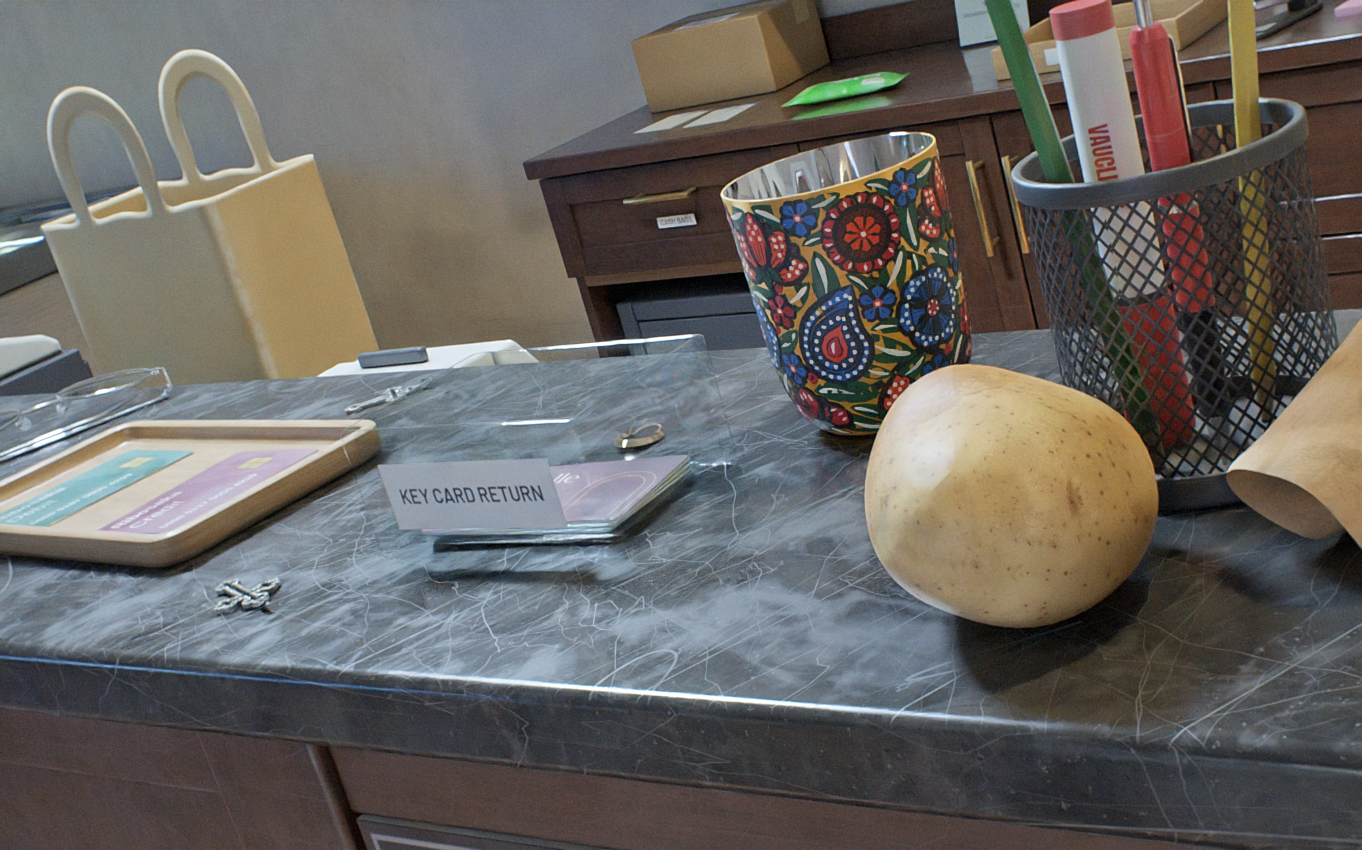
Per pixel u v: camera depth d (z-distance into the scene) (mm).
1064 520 459
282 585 680
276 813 736
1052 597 463
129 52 4016
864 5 2977
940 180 642
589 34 3306
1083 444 471
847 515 597
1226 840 420
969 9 2765
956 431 472
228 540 749
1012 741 443
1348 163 2197
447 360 1250
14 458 989
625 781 619
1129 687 445
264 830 746
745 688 499
